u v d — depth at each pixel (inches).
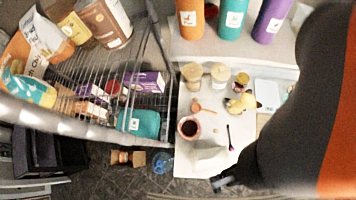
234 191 54.48
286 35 12.88
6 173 24.24
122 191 59.10
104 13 8.91
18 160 25.80
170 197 56.54
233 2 8.40
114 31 11.15
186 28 11.82
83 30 11.05
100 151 66.21
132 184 59.86
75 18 9.31
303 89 2.69
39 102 10.41
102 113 26.72
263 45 12.63
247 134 27.46
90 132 6.44
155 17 15.56
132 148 65.09
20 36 8.62
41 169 30.07
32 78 9.10
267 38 11.42
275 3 7.52
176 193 57.02
